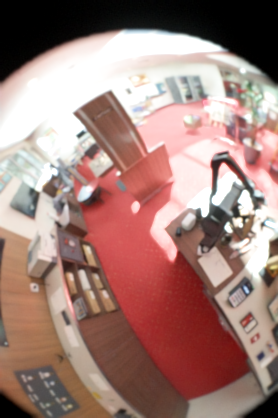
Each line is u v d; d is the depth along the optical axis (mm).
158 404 371
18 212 1262
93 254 1971
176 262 1479
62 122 2630
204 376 687
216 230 355
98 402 336
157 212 1835
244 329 398
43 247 1021
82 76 749
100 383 469
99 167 1748
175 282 1401
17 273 842
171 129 2560
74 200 2667
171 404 387
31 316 702
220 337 892
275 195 983
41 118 1694
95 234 2259
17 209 1259
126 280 1685
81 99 2173
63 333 787
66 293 927
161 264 1554
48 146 3083
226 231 648
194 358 903
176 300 1317
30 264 957
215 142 1789
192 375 771
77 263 1433
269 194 1052
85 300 1123
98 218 2374
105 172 1707
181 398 509
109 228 2147
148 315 1386
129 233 1927
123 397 368
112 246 1987
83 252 2066
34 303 836
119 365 707
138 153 1217
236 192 348
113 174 2721
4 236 857
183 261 1445
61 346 729
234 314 480
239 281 539
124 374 636
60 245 1322
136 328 1376
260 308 395
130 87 2384
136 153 1207
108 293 1615
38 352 472
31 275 971
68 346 716
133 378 637
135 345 1095
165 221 1730
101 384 462
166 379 861
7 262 772
